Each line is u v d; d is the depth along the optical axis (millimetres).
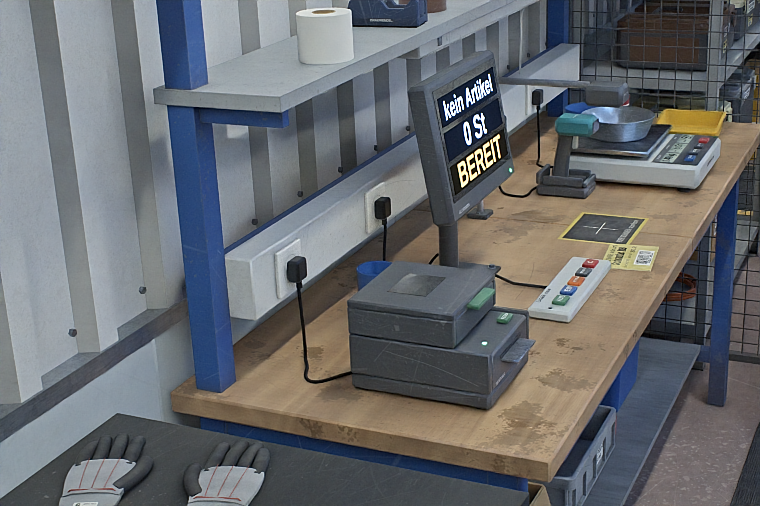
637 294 2426
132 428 1942
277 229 2182
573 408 1986
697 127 3593
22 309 1781
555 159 3036
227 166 2251
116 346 1990
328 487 1747
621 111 3259
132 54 1971
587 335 2252
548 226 2833
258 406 2042
